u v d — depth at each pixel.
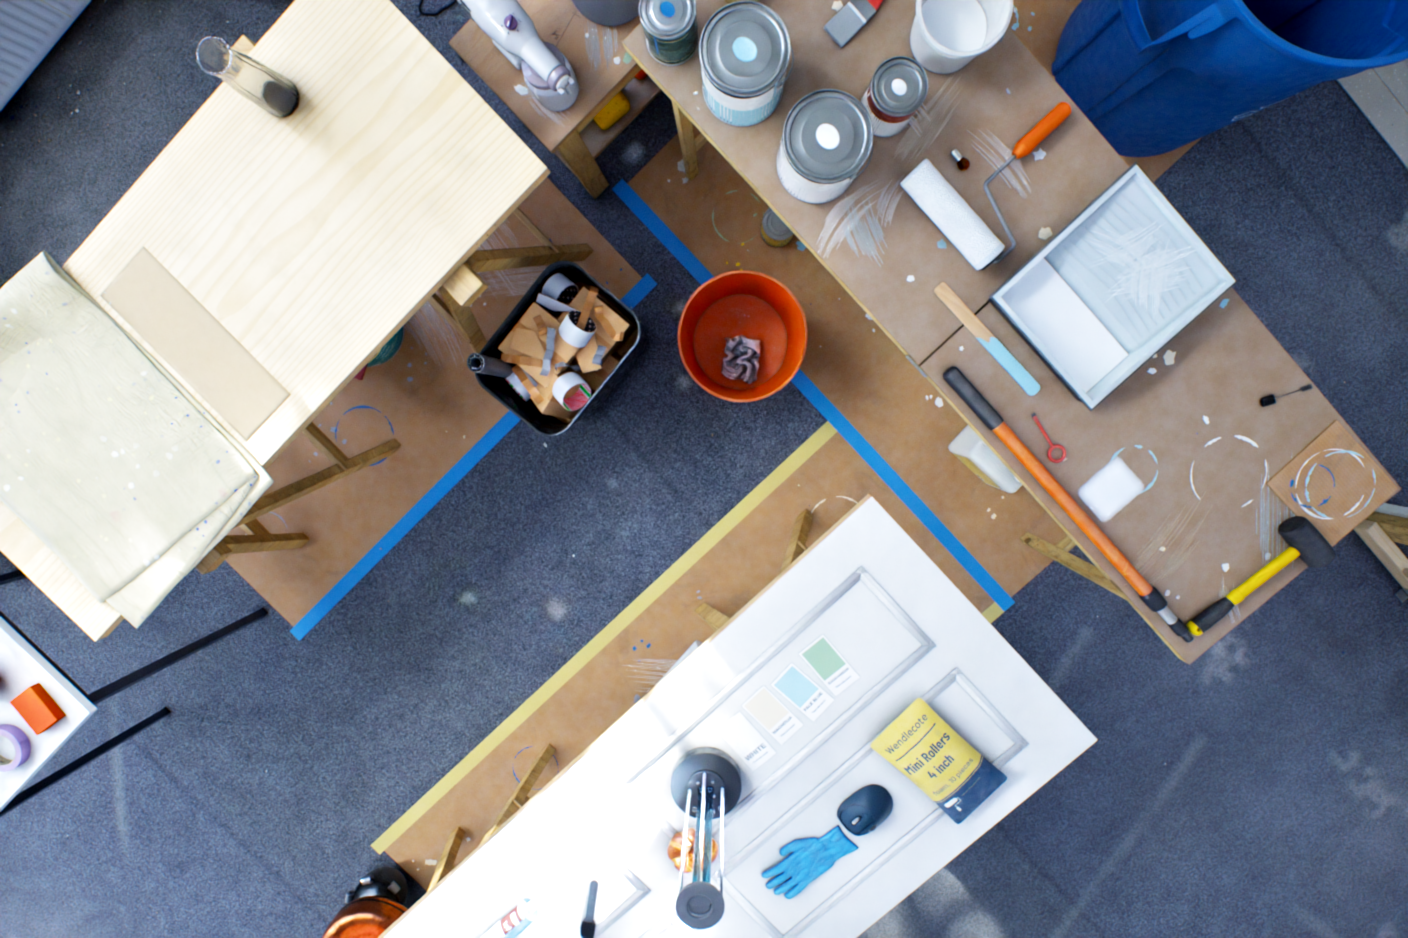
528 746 2.479
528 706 2.460
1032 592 2.360
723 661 1.628
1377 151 2.152
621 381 2.308
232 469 1.599
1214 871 2.470
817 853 1.675
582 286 1.961
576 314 1.811
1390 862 2.448
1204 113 1.782
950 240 1.428
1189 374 1.477
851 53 1.414
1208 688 2.386
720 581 2.384
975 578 2.358
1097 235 1.406
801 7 1.406
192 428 1.591
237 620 2.312
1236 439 1.491
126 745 2.524
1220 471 1.501
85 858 2.587
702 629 2.407
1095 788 2.442
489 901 1.721
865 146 1.286
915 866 1.681
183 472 1.605
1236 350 1.468
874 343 2.269
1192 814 2.445
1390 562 2.268
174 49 2.212
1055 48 2.140
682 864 1.362
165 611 2.454
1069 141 1.424
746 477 2.337
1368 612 2.337
